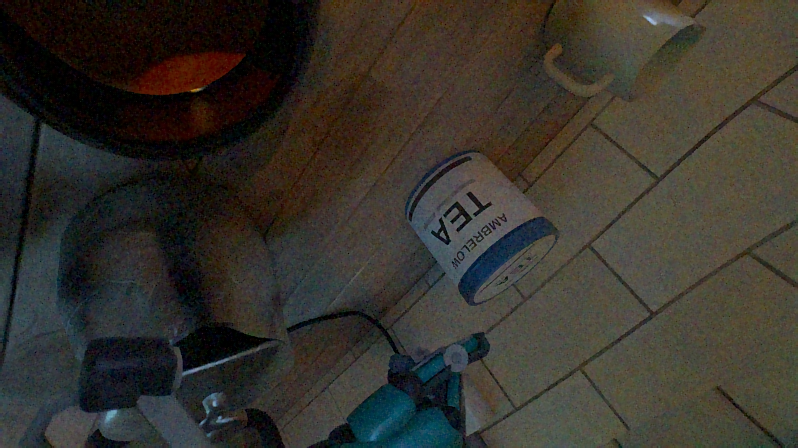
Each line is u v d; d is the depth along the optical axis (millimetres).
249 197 248
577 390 397
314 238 326
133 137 117
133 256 159
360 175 295
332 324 500
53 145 155
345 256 379
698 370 327
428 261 511
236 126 135
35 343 237
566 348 409
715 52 332
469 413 432
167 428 83
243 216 216
